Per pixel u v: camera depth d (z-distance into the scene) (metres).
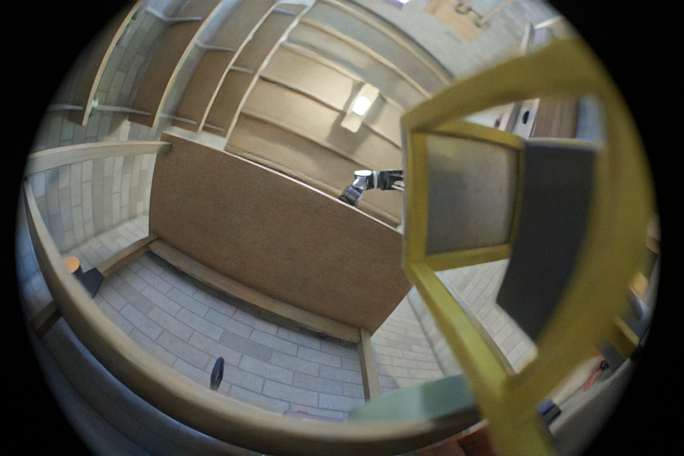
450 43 1.090
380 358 0.940
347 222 0.736
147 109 0.420
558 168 0.076
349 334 0.892
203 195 0.664
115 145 0.264
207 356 0.522
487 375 0.123
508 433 0.061
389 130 1.995
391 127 1.979
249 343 0.680
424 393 0.213
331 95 1.655
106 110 0.252
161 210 0.672
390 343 1.093
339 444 0.145
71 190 0.231
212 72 0.656
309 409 0.535
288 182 0.667
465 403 0.178
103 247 0.485
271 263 0.799
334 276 0.831
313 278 0.833
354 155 2.070
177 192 0.647
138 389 0.147
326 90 1.613
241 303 0.845
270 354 0.686
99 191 0.428
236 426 0.122
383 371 0.857
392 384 0.792
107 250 0.498
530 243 0.124
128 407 0.173
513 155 0.292
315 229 0.744
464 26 0.717
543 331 0.098
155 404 0.179
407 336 1.233
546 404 0.191
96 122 0.231
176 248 0.756
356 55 1.430
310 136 1.786
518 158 0.293
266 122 1.650
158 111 0.446
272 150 1.822
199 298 0.718
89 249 0.400
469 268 1.217
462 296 1.177
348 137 1.947
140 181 0.739
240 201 0.686
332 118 1.797
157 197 0.644
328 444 0.144
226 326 0.687
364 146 2.039
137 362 0.083
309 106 1.672
